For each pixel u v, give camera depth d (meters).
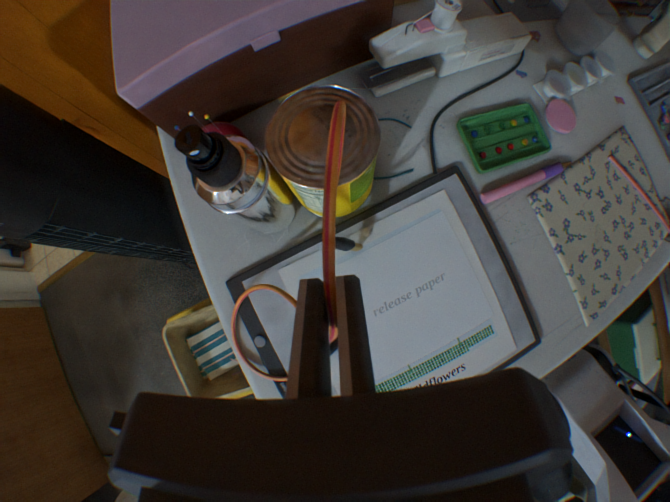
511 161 0.286
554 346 0.269
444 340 0.272
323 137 0.204
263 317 0.287
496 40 0.274
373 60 0.320
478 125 0.300
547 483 0.566
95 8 0.264
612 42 0.308
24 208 0.223
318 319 0.102
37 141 0.231
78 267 1.105
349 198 0.243
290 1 0.199
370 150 0.201
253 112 0.321
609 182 0.284
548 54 0.310
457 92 0.309
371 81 0.300
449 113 0.307
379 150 0.307
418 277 0.281
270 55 0.250
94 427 1.010
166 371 1.025
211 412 0.060
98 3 0.260
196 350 0.755
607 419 0.316
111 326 1.061
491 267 0.279
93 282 1.090
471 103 0.307
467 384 0.060
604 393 0.342
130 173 0.418
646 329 0.644
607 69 0.282
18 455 0.553
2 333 0.773
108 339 1.056
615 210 0.279
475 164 0.291
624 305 0.266
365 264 0.286
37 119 0.230
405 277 0.282
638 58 0.302
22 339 0.875
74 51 0.302
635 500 0.175
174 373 1.023
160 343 1.040
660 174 0.279
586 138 0.293
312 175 0.201
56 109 0.369
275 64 0.265
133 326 1.055
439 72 0.302
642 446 0.251
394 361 0.273
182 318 0.699
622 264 0.270
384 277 0.283
